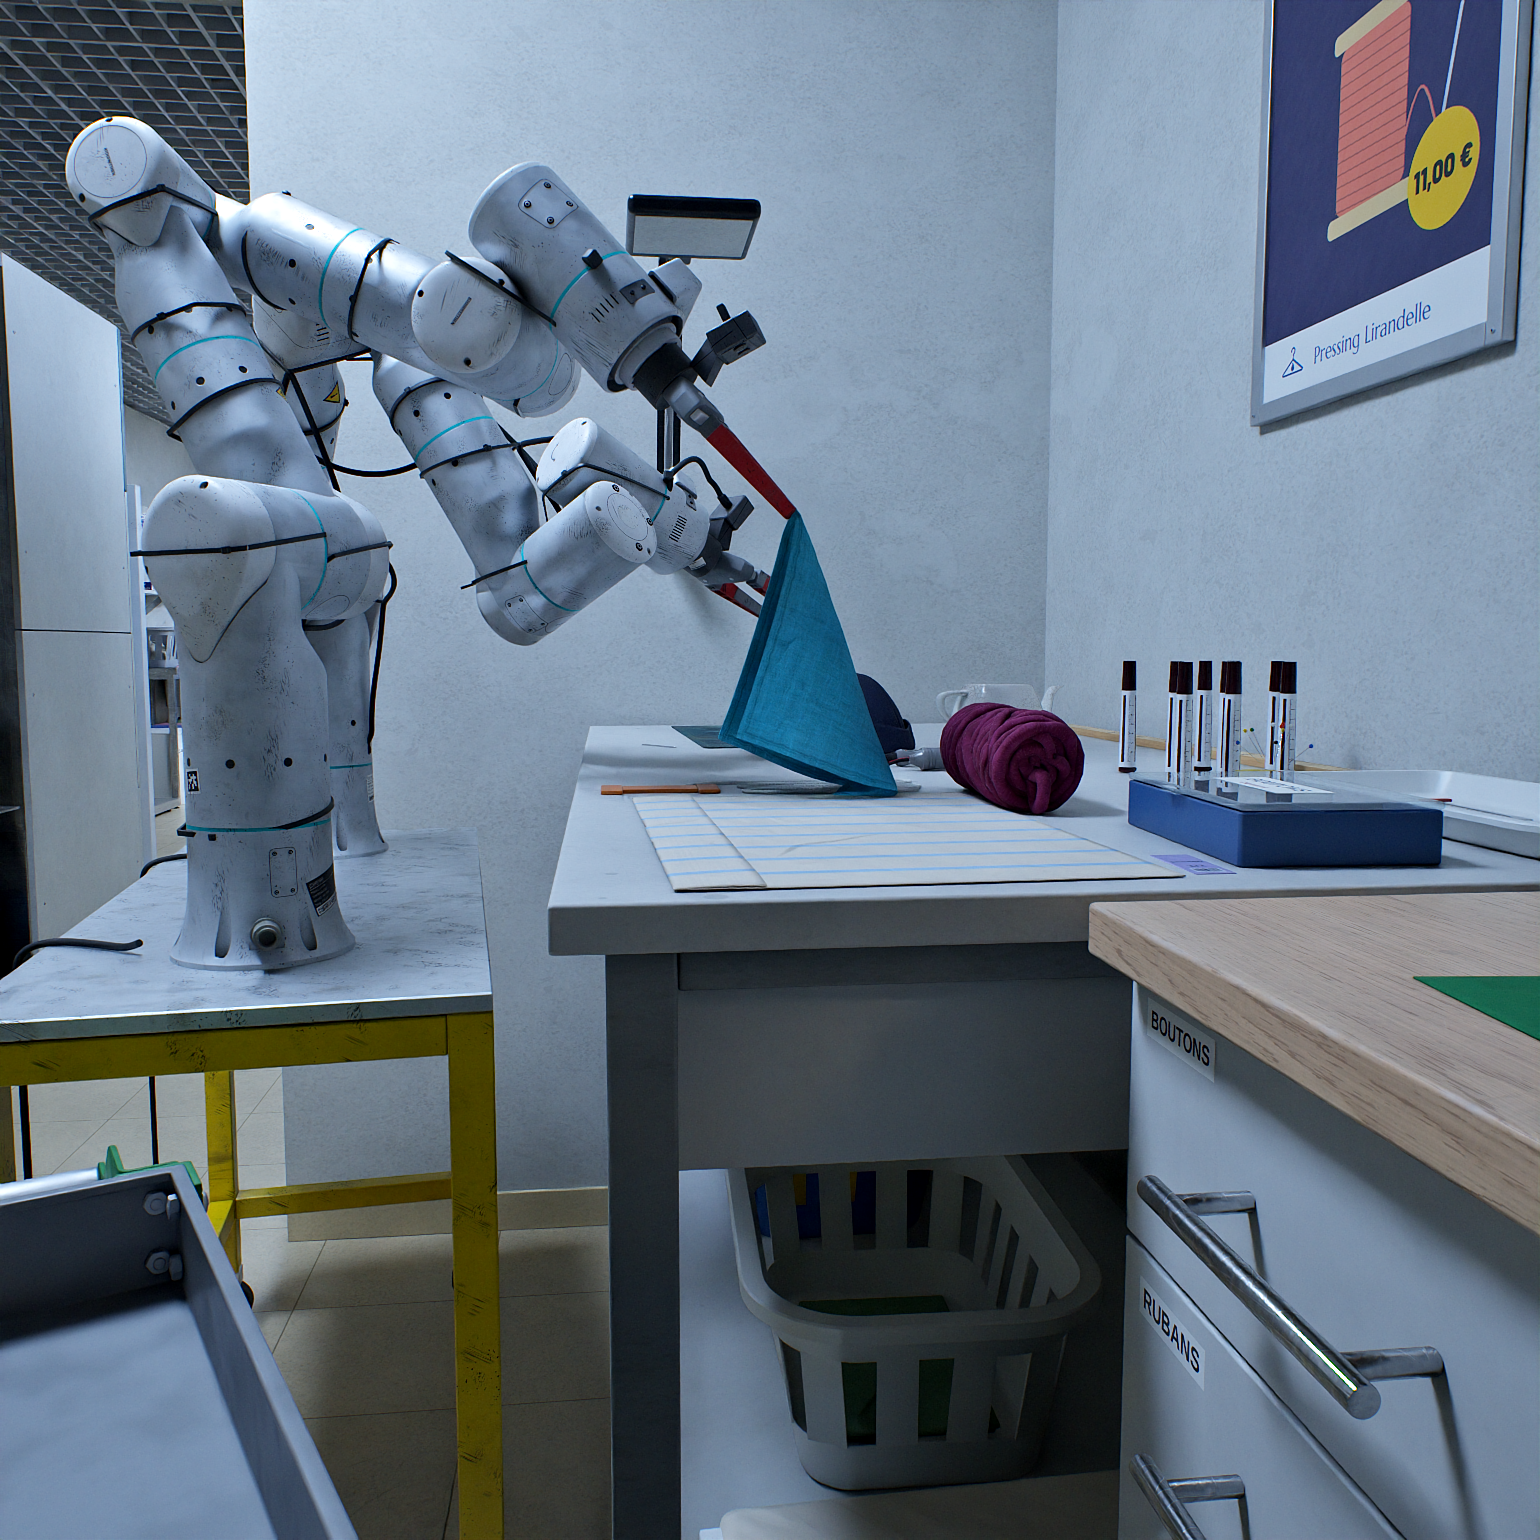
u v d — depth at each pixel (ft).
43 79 12.968
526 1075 7.505
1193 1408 2.048
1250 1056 1.852
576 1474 5.327
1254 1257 1.847
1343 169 4.460
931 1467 4.095
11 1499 1.553
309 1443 1.362
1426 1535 1.461
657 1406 2.434
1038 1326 3.895
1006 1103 2.609
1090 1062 2.622
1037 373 7.484
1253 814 2.584
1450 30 3.889
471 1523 3.559
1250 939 1.961
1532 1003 1.599
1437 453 4.016
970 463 7.486
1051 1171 6.618
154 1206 2.052
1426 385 4.066
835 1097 2.564
